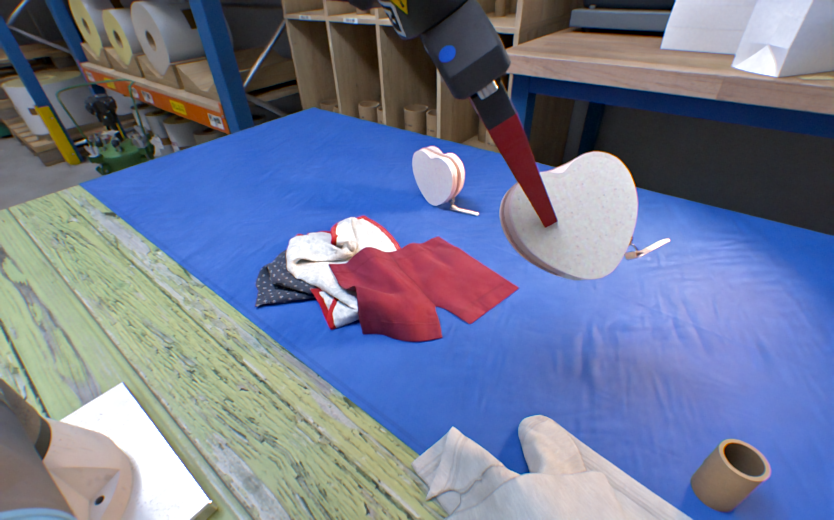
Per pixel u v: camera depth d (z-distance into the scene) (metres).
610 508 0.281
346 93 1.575
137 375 0.449
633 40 0.905
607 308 0.500
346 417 0.397
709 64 0.696
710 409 0.386
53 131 2.673
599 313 0.494
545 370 0.430
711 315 0.483
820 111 0.591
